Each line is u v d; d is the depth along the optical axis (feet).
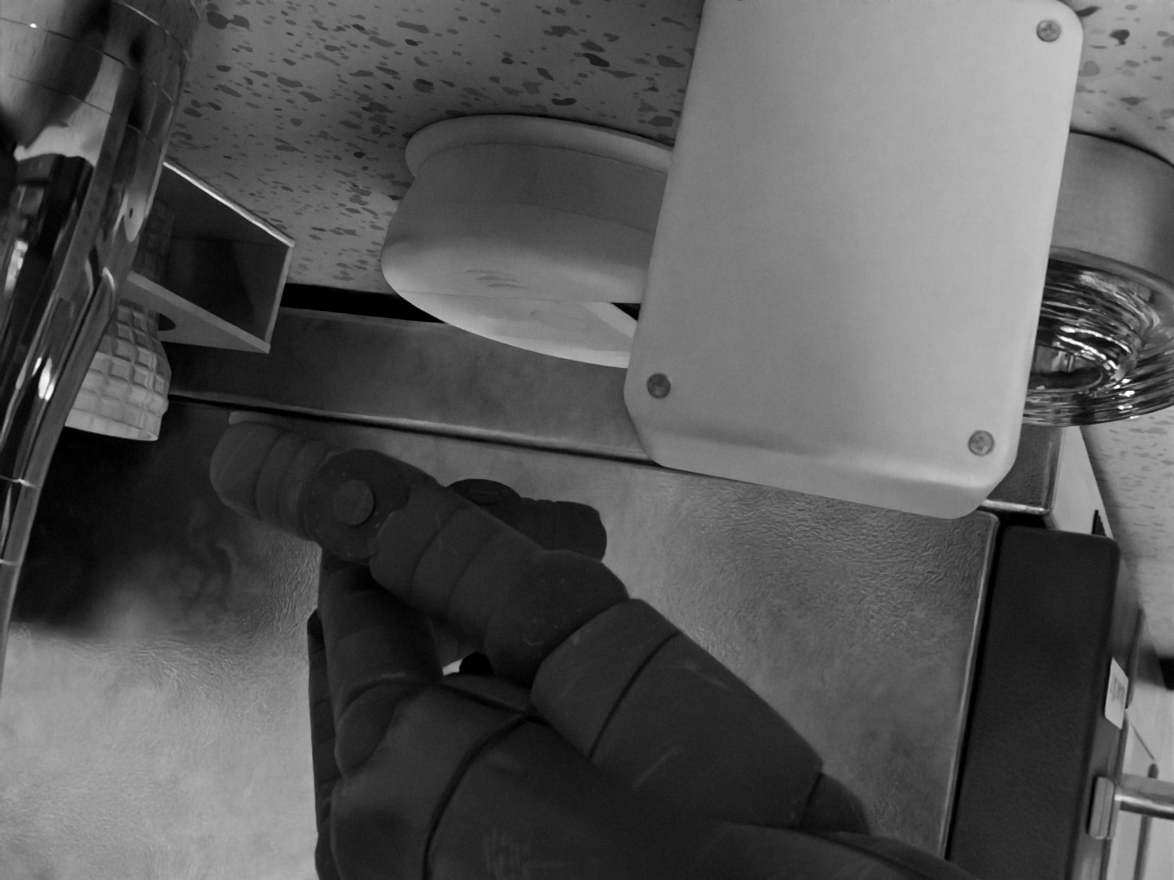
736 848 0.621
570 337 1.367
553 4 0.990
